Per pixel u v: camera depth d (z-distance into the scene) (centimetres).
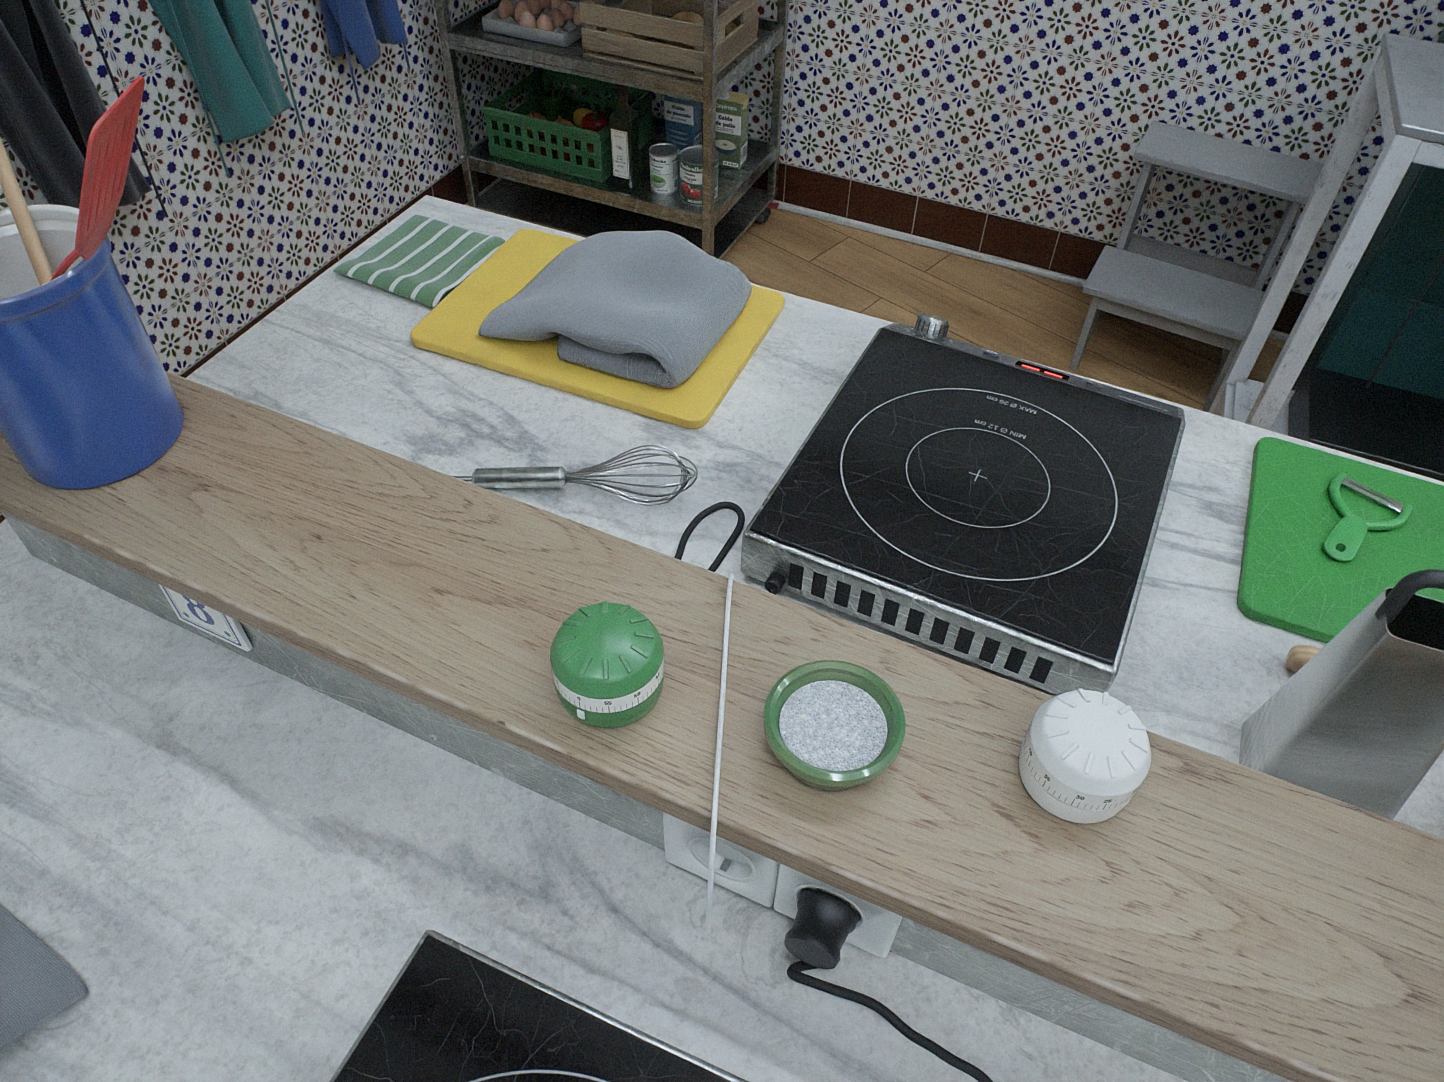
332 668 72.2
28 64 165.2
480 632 64.2
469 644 63.5
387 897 66.1
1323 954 51.1
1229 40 222.7
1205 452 97.4
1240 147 228.7
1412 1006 49.3
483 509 71.5
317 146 237.1
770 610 65.9
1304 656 78.1
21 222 67.0
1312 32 214.6
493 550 68.9
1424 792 72.6
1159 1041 57.2
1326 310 162.8
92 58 179.4
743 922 65.6
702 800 56.6
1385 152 144.4
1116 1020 57.6
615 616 58.7
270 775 71.9
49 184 174.1
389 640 63.6
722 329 103.9
